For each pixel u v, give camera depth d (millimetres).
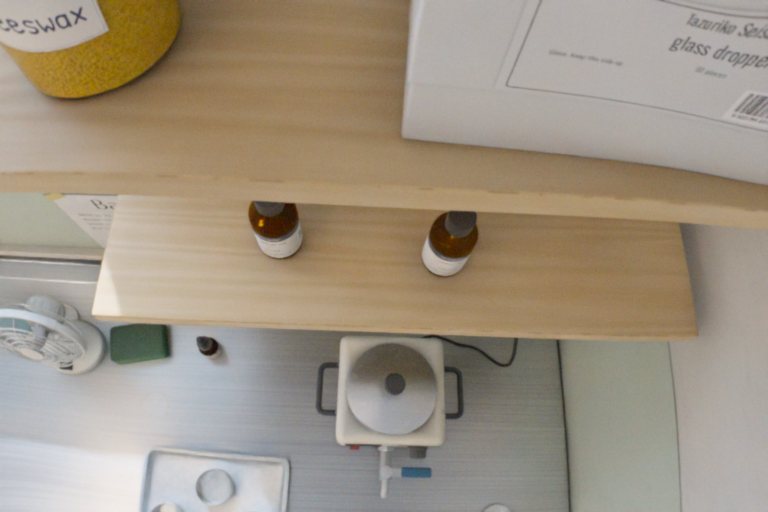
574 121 230
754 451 442
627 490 674
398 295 517
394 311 511
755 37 167
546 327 514
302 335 940
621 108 218
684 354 583
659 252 553
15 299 929
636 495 647
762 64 178
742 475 454
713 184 256
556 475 872
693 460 535
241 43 272
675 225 567
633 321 521
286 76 265
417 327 506
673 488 563
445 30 186
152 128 248
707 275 548
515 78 205
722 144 231
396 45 277
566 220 561
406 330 513
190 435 863
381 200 256
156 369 901
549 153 256
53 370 886
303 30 277
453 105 227
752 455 444
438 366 752
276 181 242
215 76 262
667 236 561
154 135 247
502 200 253
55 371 885
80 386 880
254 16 280
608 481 734
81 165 239
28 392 866
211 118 252
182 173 240
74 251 837
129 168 239
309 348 931
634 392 689
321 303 509
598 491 761
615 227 561
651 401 643
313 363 922
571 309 522
